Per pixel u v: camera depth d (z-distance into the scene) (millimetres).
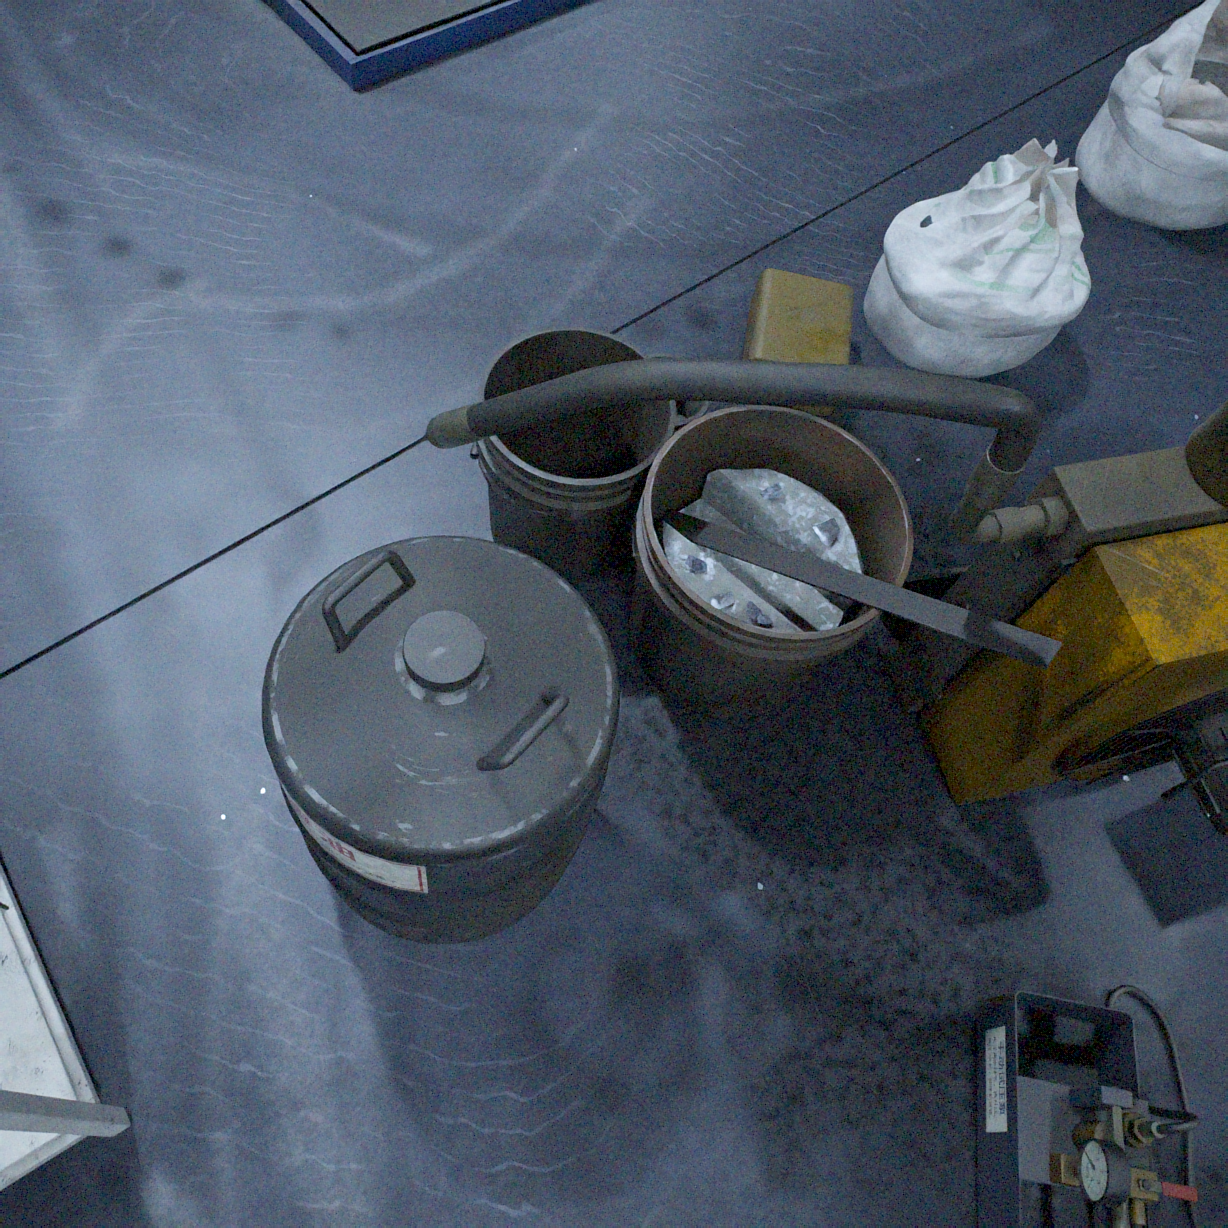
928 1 2739
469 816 1043
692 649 1486
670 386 1005
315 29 2266
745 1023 1466
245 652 1631
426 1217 1307
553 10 2499
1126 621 1208
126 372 1851
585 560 1693
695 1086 1419
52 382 1821
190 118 2174
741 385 989
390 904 1242
